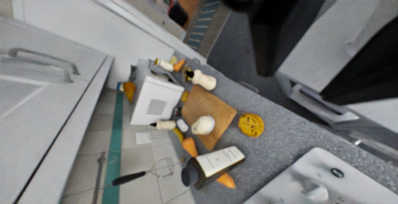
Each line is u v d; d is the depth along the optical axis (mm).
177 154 657
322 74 364
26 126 188
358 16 328
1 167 139
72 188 343
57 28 586
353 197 195
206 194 446
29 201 131
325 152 228
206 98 514
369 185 186
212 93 518
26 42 399
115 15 669
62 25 589
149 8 2189
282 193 267
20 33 431
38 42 440
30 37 442
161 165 557
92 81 400
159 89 607
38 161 160
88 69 452
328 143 230
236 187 359
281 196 268
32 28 517
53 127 207
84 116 263
